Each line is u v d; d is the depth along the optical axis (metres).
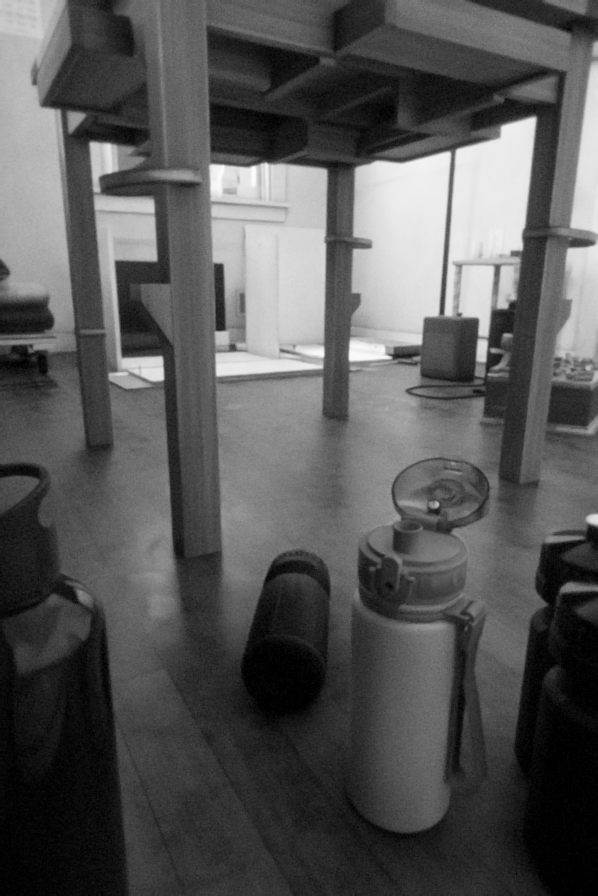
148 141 1.168
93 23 0.726
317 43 0.721
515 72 0.817
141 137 1.196
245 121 1.338
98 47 0.735
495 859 0.378
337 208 1.480
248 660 0.493
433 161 2.921
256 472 1.146
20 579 0.239
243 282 3.464
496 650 0.594
